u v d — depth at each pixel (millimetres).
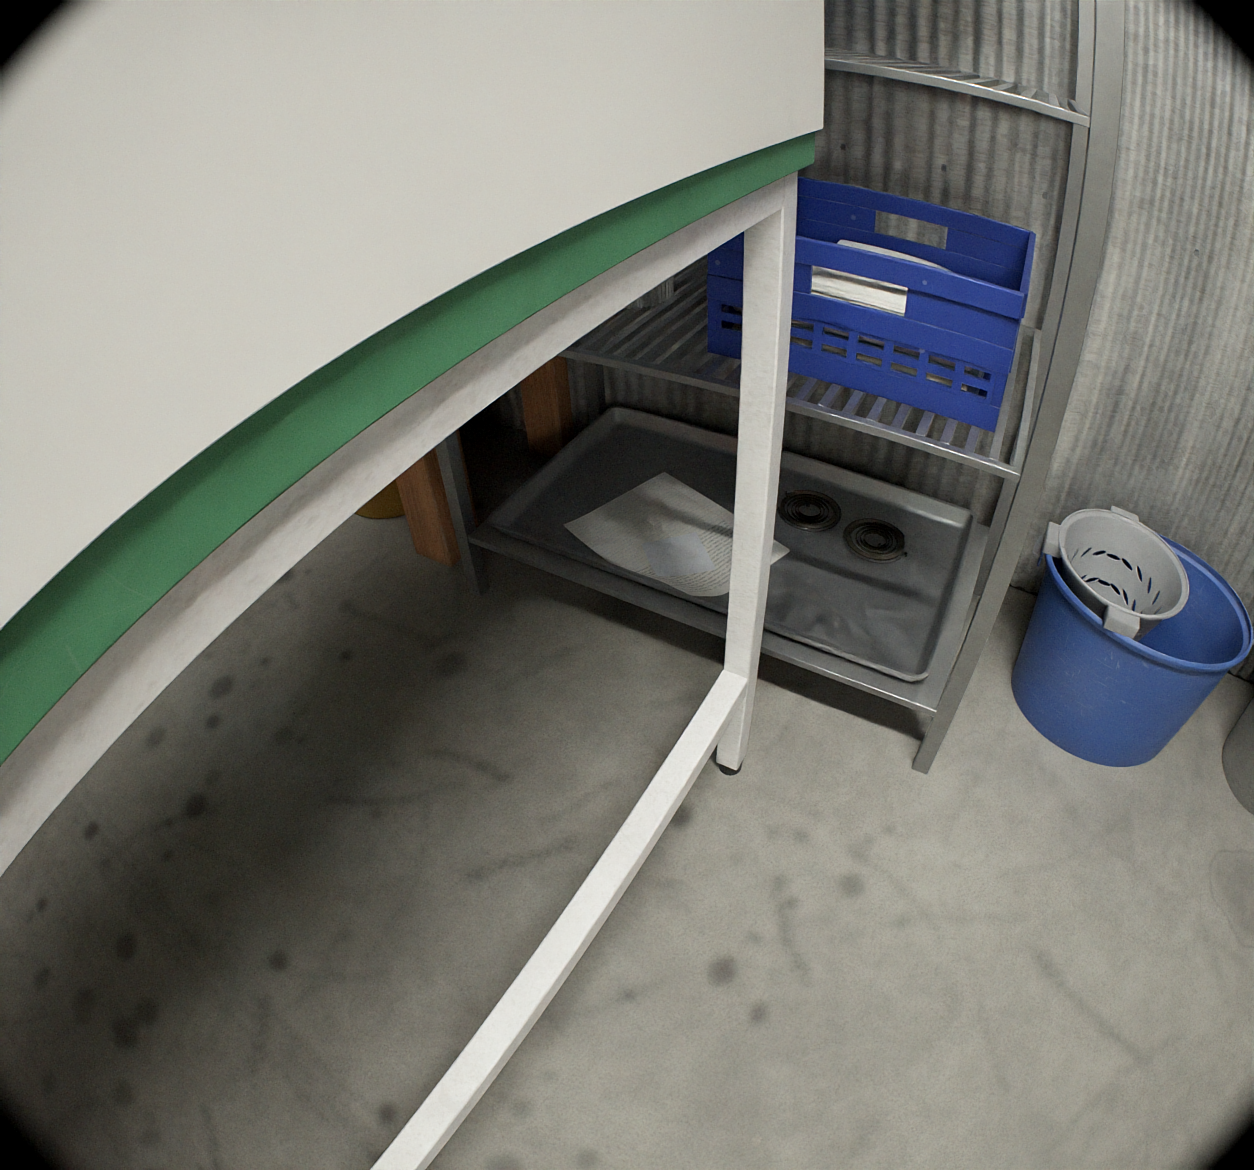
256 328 164
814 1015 758
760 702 1099
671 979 806
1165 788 911
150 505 159
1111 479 1001
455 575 1325
